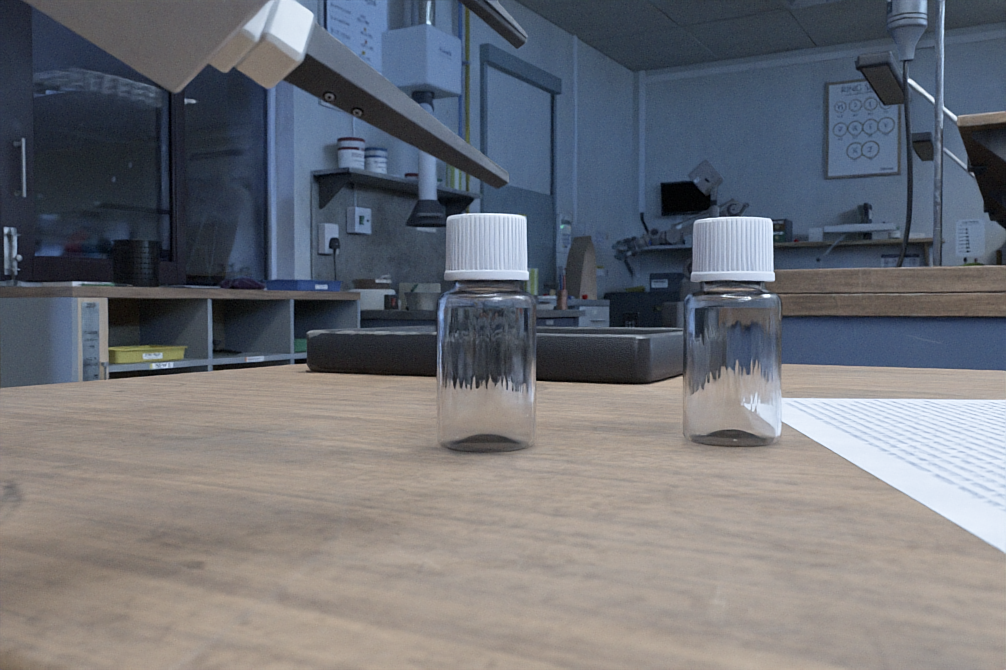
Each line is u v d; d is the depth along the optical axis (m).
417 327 0.913
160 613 0.162
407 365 0.713
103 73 2.680
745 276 0.351
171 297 2.448
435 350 0.702
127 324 2.674
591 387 0.615
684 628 0.155
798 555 0.200
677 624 0.157
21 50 2.440
